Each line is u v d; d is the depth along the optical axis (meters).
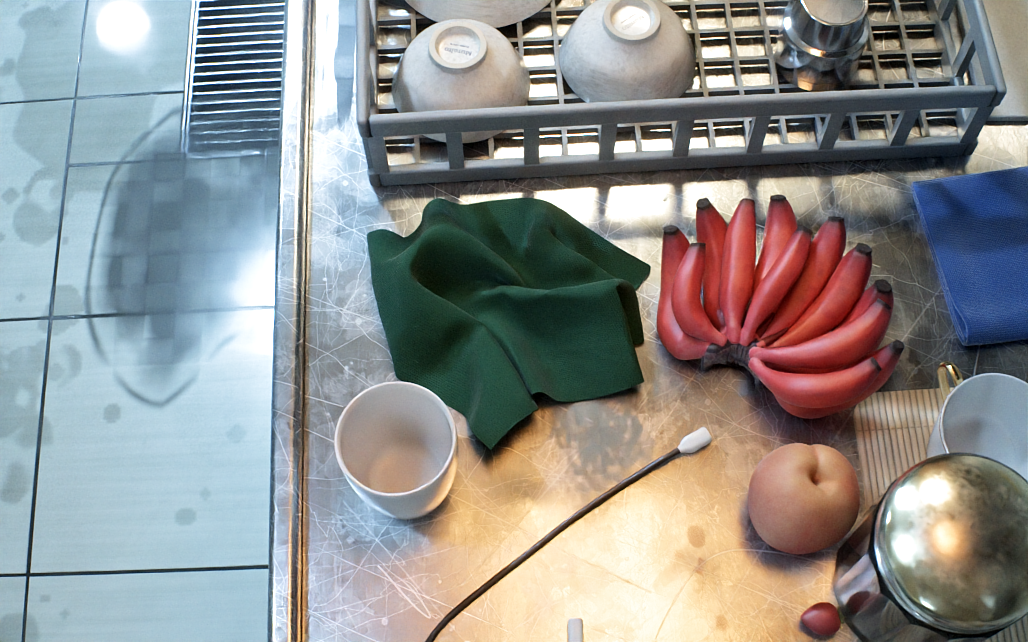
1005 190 1.053
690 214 1.055
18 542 1.833
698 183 1.067
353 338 1.010
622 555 0.941
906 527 0.801
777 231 0.990
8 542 1.833
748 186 1.066
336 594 0.929
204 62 2.195
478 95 1.042
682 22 1.133
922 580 0.788
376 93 1.078
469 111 0.980
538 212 1.044
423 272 1.004
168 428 1.905
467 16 1.105
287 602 0.909
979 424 0.971
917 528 0.798
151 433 1.902
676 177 1.069
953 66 1.087
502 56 1.053
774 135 1.086
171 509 1.855
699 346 0.974
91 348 1.957
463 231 1.008
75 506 1.856
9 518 1.848
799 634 0.917
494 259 1.010
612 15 1.057
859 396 0.945
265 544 1.835
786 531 0.885
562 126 0.999
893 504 0.813
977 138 1.061
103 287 1.998
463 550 0.942
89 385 1.933
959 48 1.123
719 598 0.928
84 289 1.998
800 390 0.914
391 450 0.964
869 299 0.959
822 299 0.977
